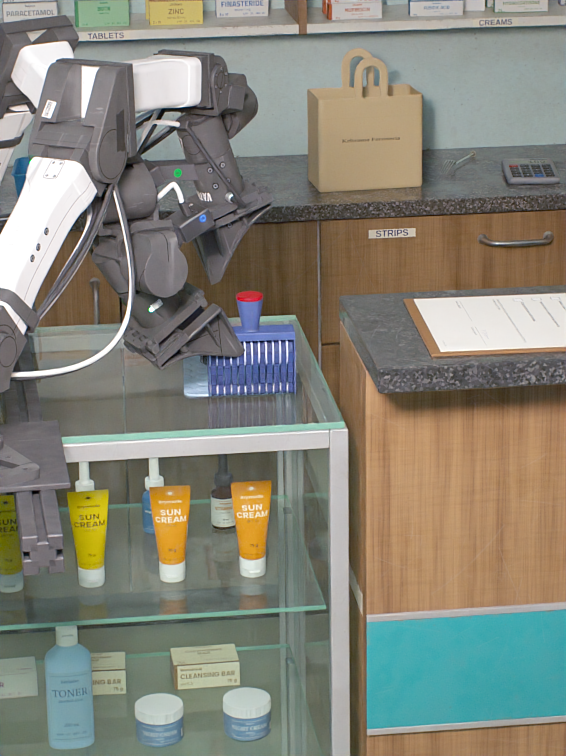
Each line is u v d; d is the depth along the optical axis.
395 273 4.143
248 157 4.463
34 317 2.269
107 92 2.341
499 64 4.476
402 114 4.142
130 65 2.364
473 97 4.490
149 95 2.449
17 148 4.408
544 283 4.185
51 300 2.288
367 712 2.611
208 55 2.533
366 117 4.130
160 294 2.407
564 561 2.586
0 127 2.631
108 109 2.338
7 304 2.243
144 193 2.447
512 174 4.216
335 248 4.113
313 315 4.148
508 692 2.626
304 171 4.332
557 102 4.515
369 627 2.577
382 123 4.139
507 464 2.540
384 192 4.149
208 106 2.553
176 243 2.407
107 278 2.472
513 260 4.164
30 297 2.289
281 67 4.423
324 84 4.444
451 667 2.606
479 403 2.512
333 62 4.433
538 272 4.177
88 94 2.394
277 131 4.462
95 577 2.654
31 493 2.190
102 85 2.346
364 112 4.126
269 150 4.472
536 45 4.473
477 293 2.669
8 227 2.305
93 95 2.348
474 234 4.138
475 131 4.513
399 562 2.561
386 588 2.569
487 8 4.341
